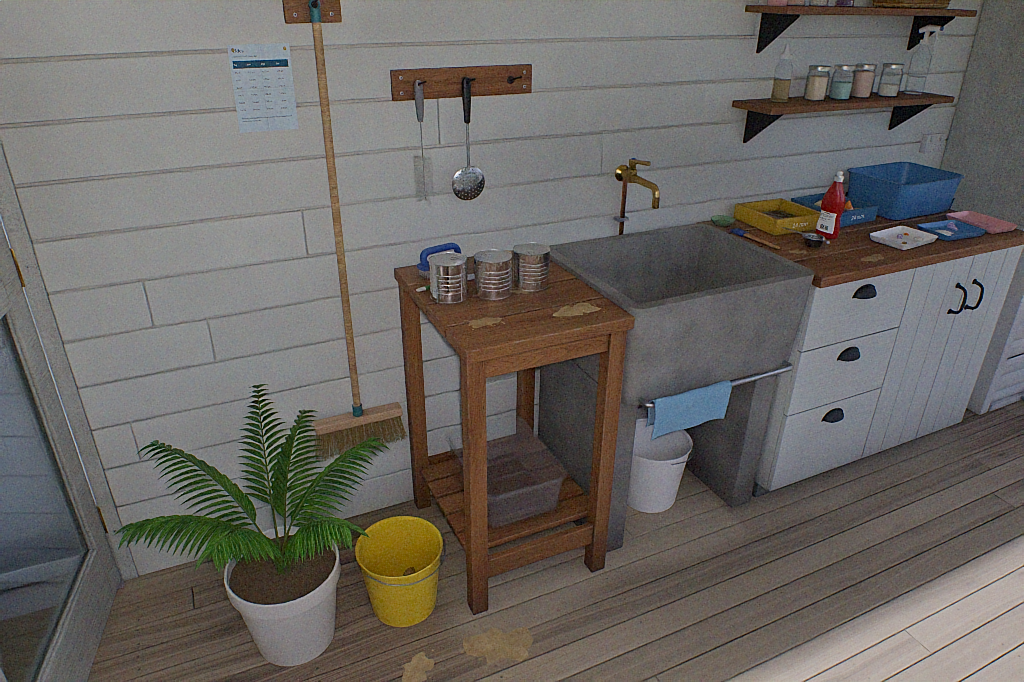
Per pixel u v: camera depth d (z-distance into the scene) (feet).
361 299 6.893
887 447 8.703
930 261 7.339
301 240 6.391
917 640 6.463
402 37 6.017
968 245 7.615
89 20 5.025
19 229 5.378
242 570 6.126
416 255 6.945
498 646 6.406
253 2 5.428
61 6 4.918
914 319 7.776
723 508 8.142
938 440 9.374
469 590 6.679
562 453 7.833
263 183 6.039
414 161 6.532
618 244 7.596
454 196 6.854
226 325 6.425
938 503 8.213
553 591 7.036
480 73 6.381
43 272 5.591
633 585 7.084
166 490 6.856
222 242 6.099
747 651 6.366
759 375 6.809
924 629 6.570
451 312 5.937
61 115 5.199
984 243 7.684
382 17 5.879
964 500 8.259
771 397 7.565
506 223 7.226
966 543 7.607
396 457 7.885
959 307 8.076
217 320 6.370
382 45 6.017
